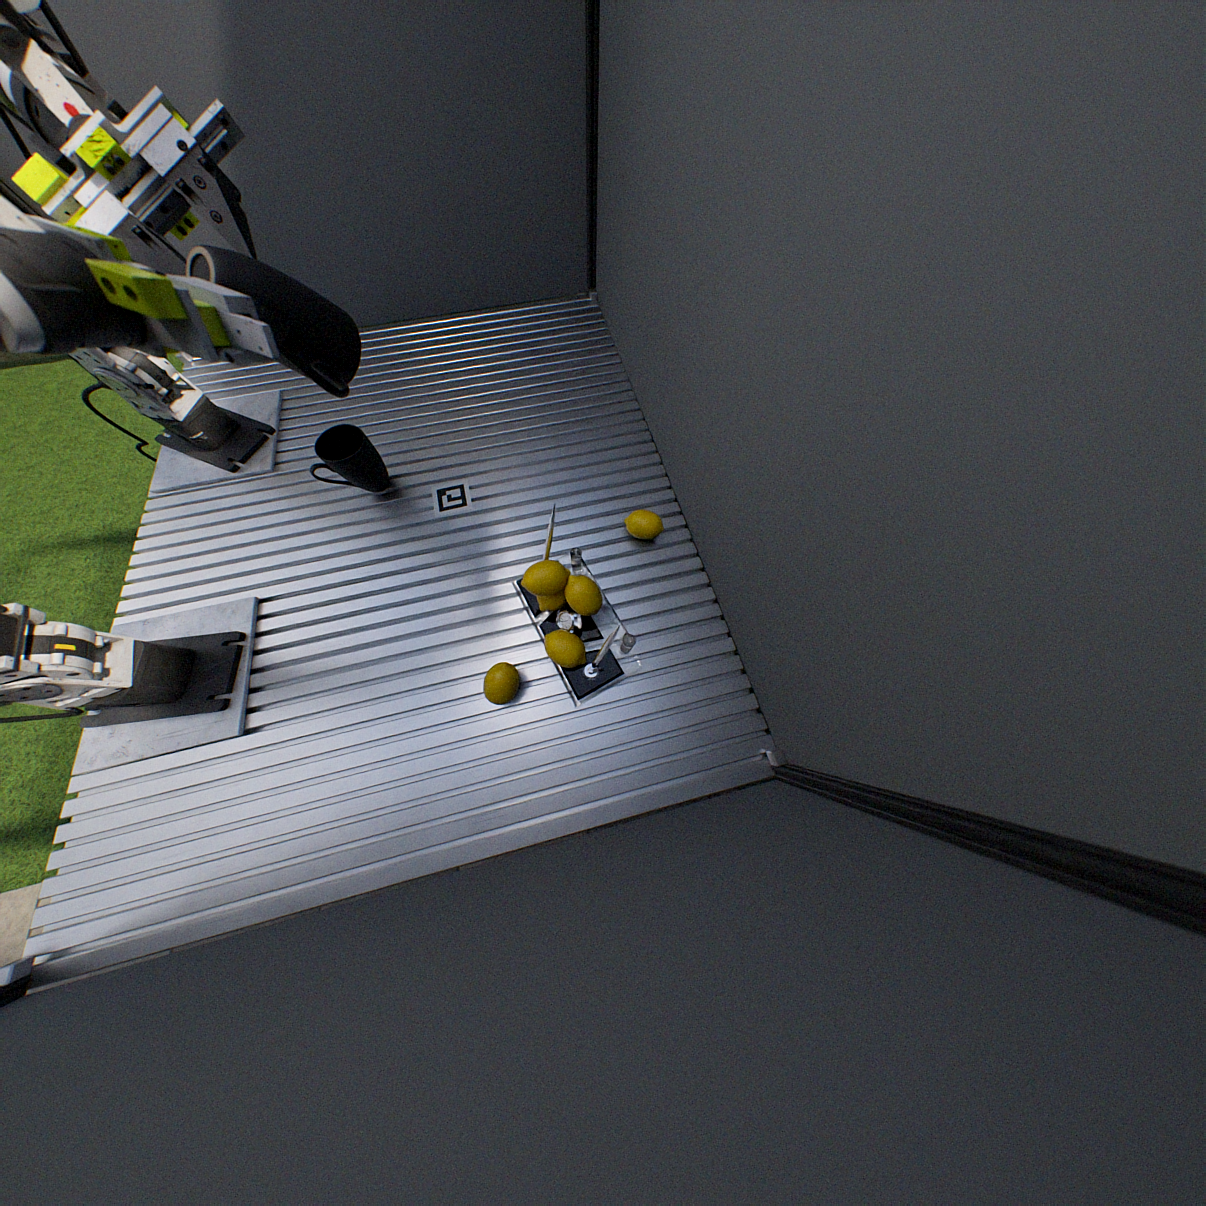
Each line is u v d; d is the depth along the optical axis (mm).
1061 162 144
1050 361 160
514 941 258
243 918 416
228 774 473
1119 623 157
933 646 241
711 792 464
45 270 186
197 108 514
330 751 484
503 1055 169
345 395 351
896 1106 115
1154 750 155
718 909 236
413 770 474
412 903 371
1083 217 142
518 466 672
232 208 292
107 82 481
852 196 227
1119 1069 110
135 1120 186
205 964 352
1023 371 169
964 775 240
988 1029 129
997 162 162
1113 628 159
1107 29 128
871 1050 132
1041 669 187
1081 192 141
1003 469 184
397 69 523
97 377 532
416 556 594
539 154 635
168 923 424
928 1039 131
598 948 227
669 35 369
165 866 445
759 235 310
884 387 234
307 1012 238
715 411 445
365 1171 135
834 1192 100
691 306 445
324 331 324
